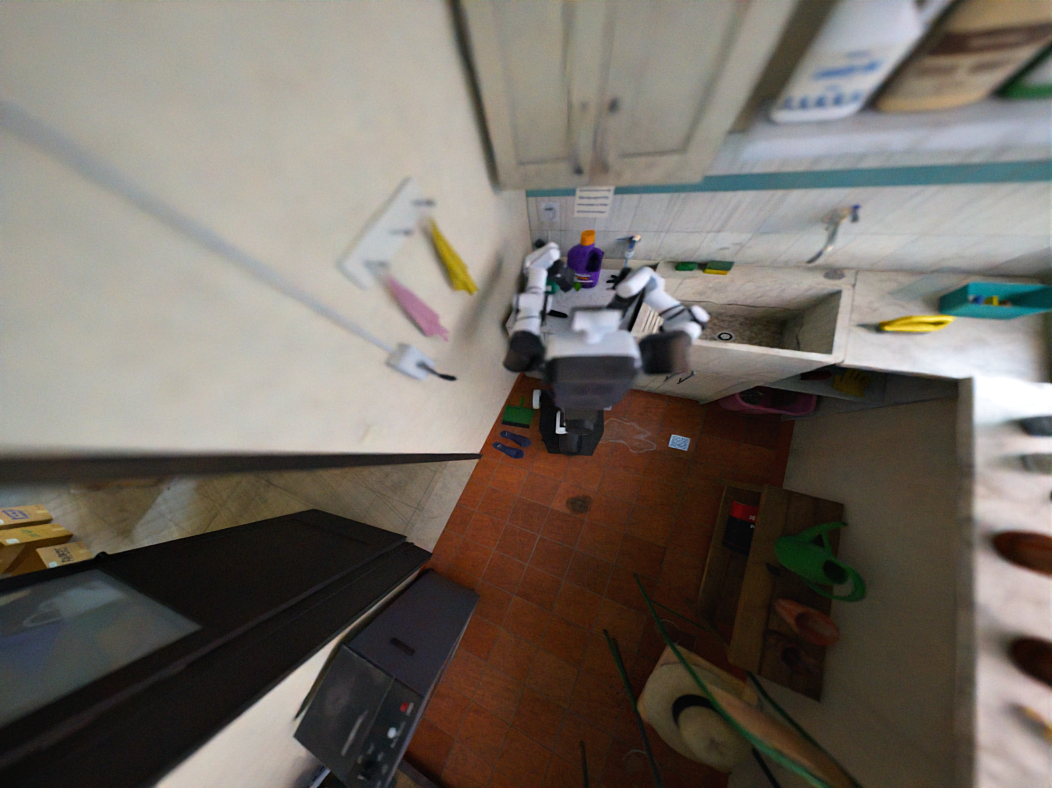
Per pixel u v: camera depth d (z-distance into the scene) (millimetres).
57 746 524
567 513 1607
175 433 362
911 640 753
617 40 445
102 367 288
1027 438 619
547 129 600
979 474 614
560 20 444
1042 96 443
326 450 608
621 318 964
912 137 487
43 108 214
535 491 1693
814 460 1256
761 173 732
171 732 586
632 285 768
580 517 1583
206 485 2308
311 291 449
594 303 1147
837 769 643
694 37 424
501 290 1125
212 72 279
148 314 302
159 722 597
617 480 1613
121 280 277
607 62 472
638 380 1557
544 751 1249
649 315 1093
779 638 902
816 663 838
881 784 702
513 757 1264
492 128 623
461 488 1803
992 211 678
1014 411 642
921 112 488
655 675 943
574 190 920
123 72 237
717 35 416
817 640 853
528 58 498
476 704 1367
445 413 1093
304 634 902
